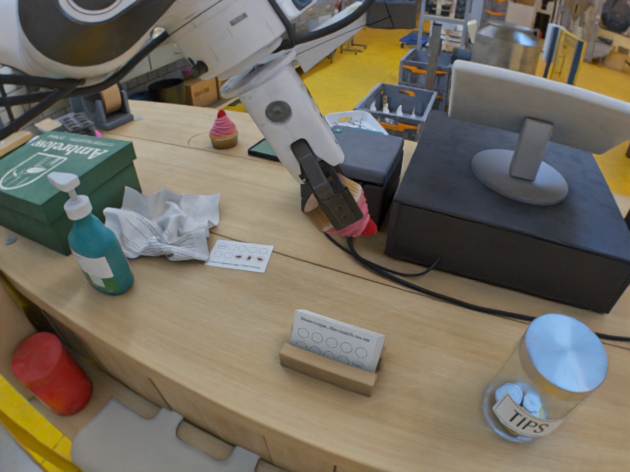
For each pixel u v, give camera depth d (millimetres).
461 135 607
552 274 415
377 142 569
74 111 933
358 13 258
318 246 527
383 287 466
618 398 320
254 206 603
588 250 376
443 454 298
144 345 387
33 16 153
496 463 286
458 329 412
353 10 271
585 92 326
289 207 602
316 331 361
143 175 686
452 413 330
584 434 295
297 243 532
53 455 712
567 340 262
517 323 416
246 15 236
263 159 732
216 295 452
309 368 356
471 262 456
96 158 530
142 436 522
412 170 503
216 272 483
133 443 509
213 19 230
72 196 372
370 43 6306
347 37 282
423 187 469
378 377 366
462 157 541
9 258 489
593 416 309
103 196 547
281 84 267
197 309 433
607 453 273
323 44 284
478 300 447
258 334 408
